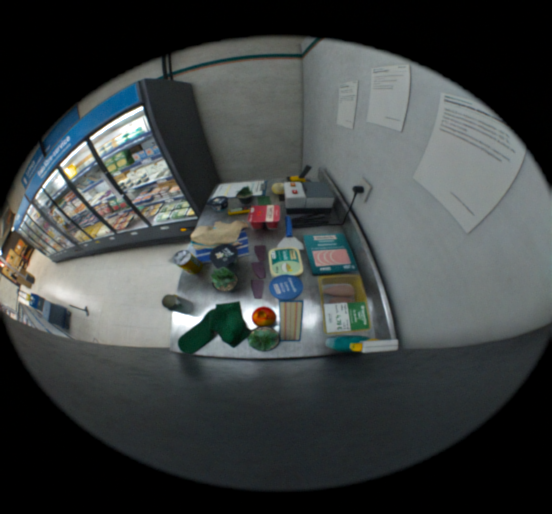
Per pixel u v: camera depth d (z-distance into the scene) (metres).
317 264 0.611
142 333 1.233
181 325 0.506
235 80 0.538
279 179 1.010
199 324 0.503
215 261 0.582
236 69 0.377
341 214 0.720
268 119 1.080
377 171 0.415
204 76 0.395
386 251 0.469
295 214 0.787
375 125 0.304
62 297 1.389
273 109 0.959
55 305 0.947
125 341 1.160
